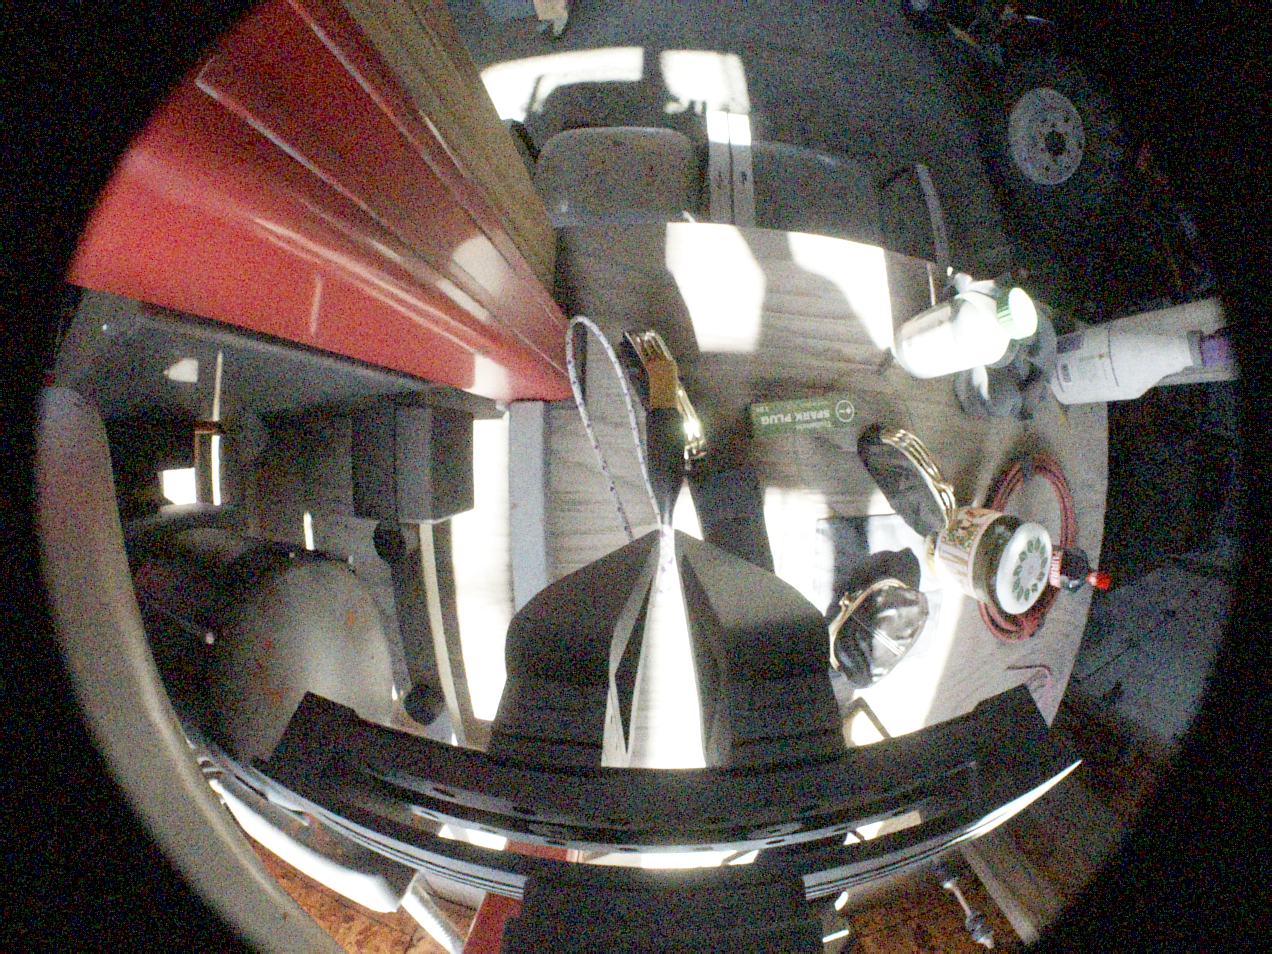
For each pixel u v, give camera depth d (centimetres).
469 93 12.3
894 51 114.6
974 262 124.0
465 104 12.3
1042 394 29.4
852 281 32.4
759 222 88.0
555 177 88.0
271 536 35.9
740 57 121.1
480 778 5.1
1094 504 32.2
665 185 87.7
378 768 5.1
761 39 119.3
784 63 120.4
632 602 9.0
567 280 33.3
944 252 68.5
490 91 126.1
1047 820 33.3
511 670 6.9
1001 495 31.2
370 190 5.8
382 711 21.7
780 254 32.5
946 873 30.5
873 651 31.0
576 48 123.2
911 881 36.8
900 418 33.0
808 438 33.4
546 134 127.4
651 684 35.1
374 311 8.7
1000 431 32.5
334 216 5.1
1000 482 32.1
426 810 6.2
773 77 121.6
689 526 34.1
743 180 69.0
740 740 5.6
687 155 85.6
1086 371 24.6
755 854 34.0
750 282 32.8
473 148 14.4
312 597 17.6
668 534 13.1
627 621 8.4
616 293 33.2
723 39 120.3
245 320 6.8
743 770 5.2
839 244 32.2
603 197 89.2
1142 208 42.5
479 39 123.1
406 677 36.0
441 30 8.1
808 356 33.0
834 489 33.6
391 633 35.8
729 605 7.8
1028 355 29.2
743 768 5.2
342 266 6.2
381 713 21.5
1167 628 64.1
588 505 34.3
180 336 5.6
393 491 22.2
